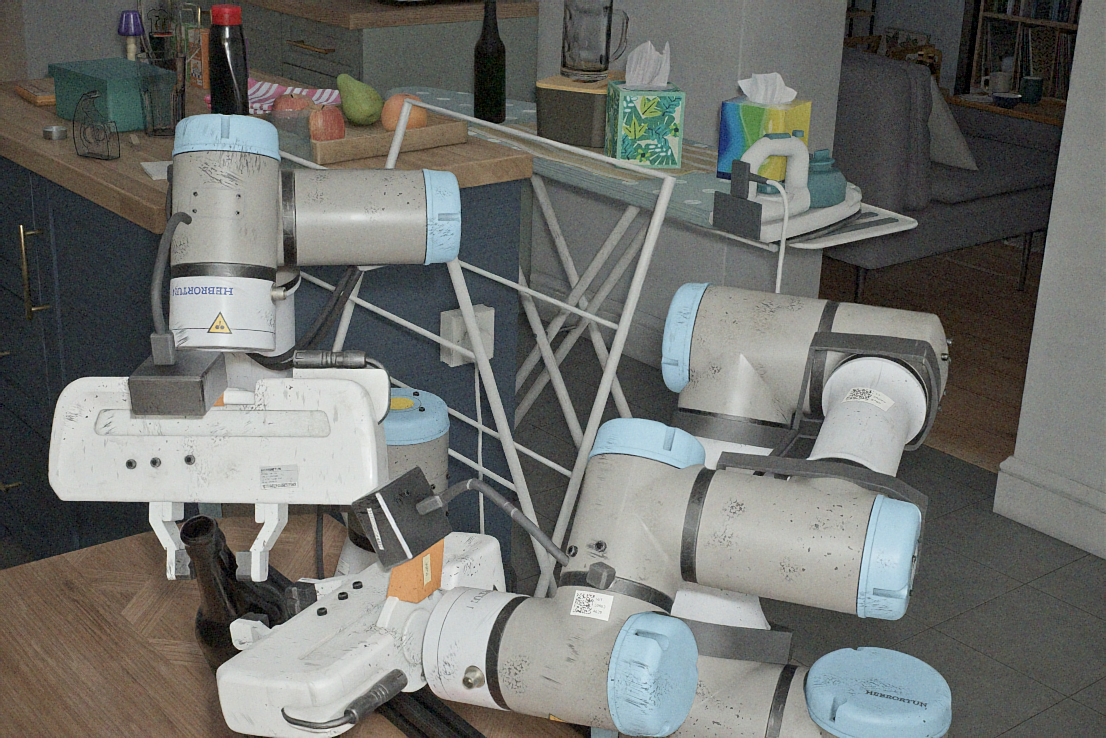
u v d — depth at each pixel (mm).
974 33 8043
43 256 2546
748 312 996
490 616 835
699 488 821
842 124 4340
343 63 4146
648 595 813
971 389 4188
